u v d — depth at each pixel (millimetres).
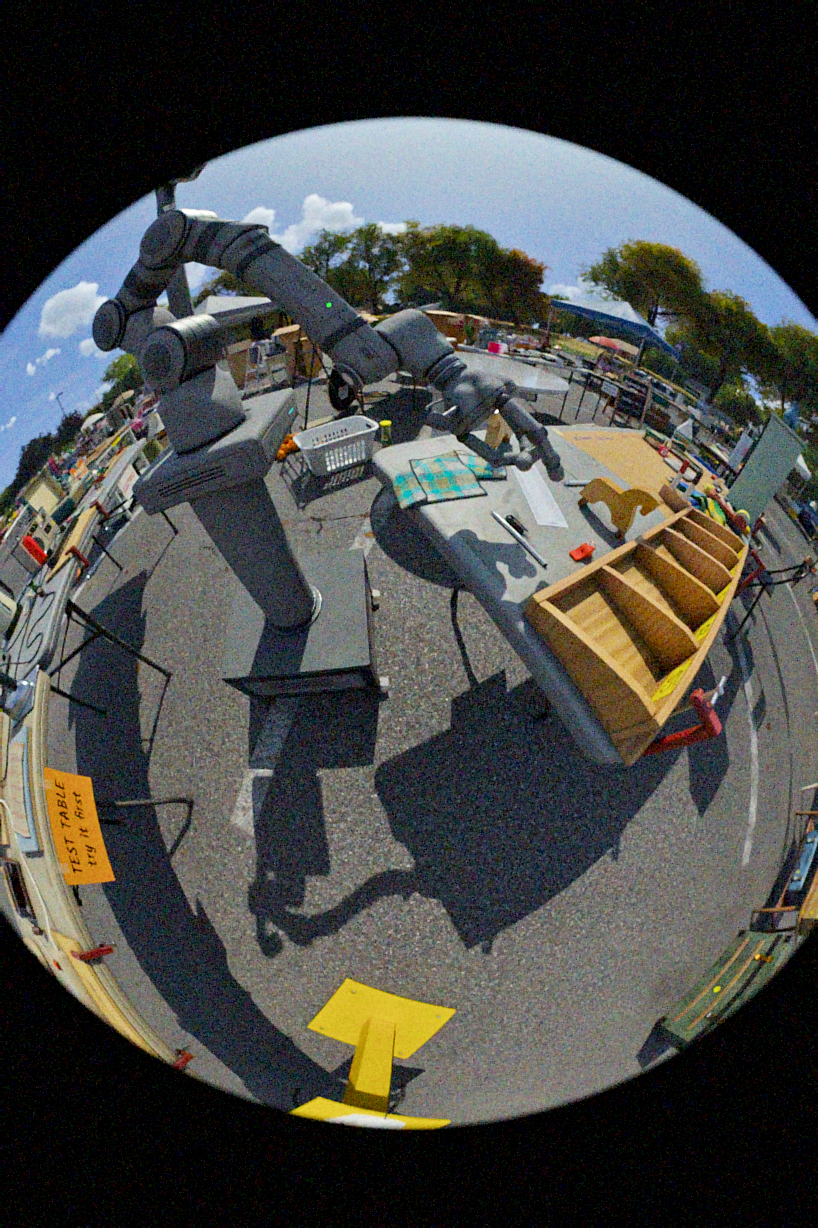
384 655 1132
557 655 324
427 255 11371
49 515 585
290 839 763
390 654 1134
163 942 347
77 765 710
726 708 929
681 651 266
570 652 299
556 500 497
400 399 2742
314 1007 338
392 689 1062
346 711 1016
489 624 1205
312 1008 333
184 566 1405
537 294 14169
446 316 2896
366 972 483
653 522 494
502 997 385
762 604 1329
